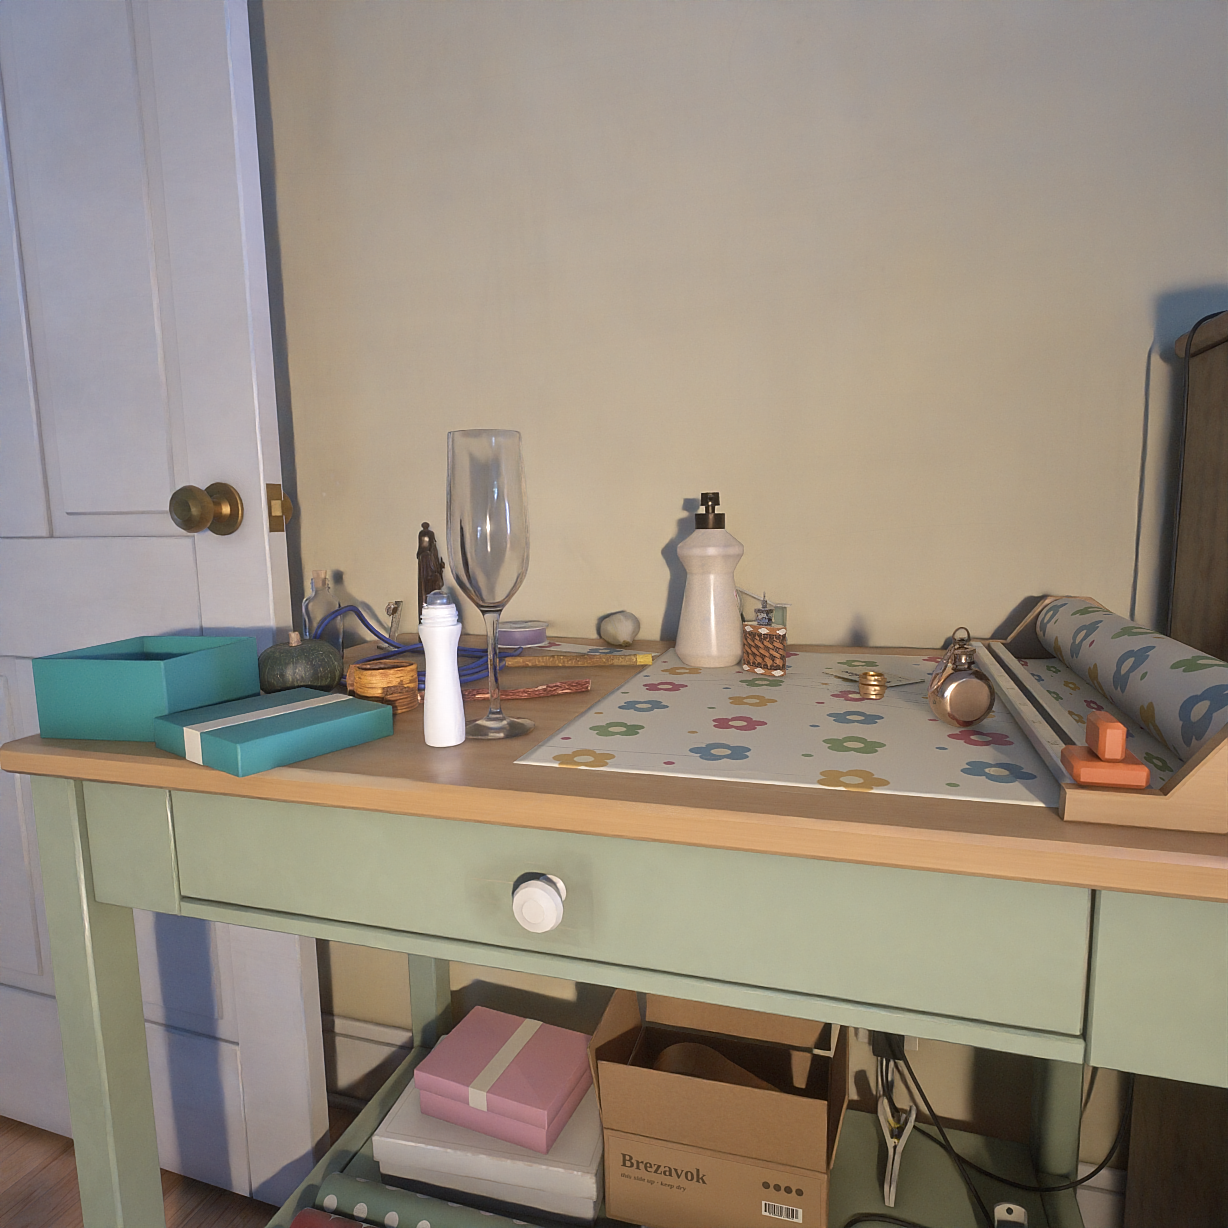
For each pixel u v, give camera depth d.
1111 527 0.864
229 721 0.550
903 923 0.427
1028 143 0.840
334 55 1.056
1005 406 0.879
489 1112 0.860
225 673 0.639
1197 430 0.763
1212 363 0.733
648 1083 0.770
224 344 0.910
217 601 0.963
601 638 1.054
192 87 0.879
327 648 0.710
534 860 0.487
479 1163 0.840
